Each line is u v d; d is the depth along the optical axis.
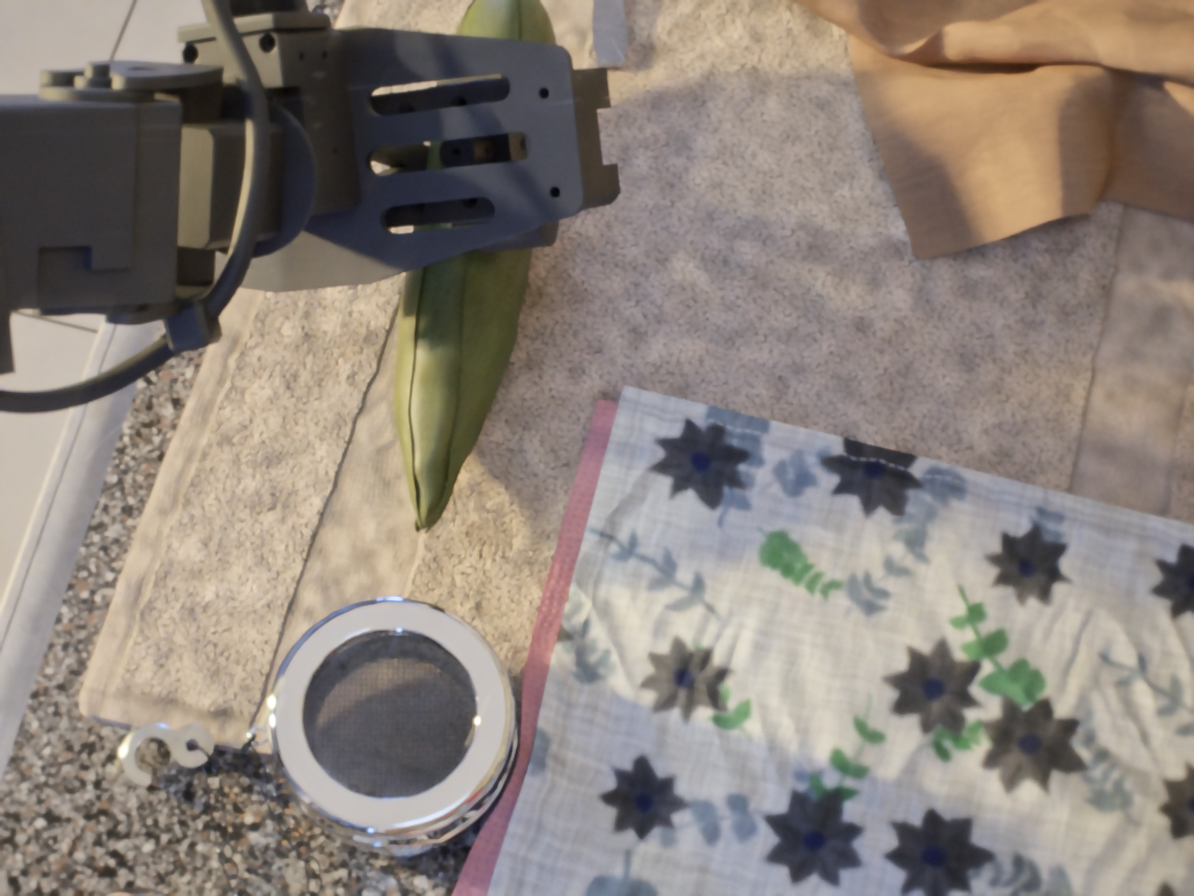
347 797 0.680
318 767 0.683
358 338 0.774
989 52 0.802
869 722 0.725
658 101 0.814
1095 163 0.787
